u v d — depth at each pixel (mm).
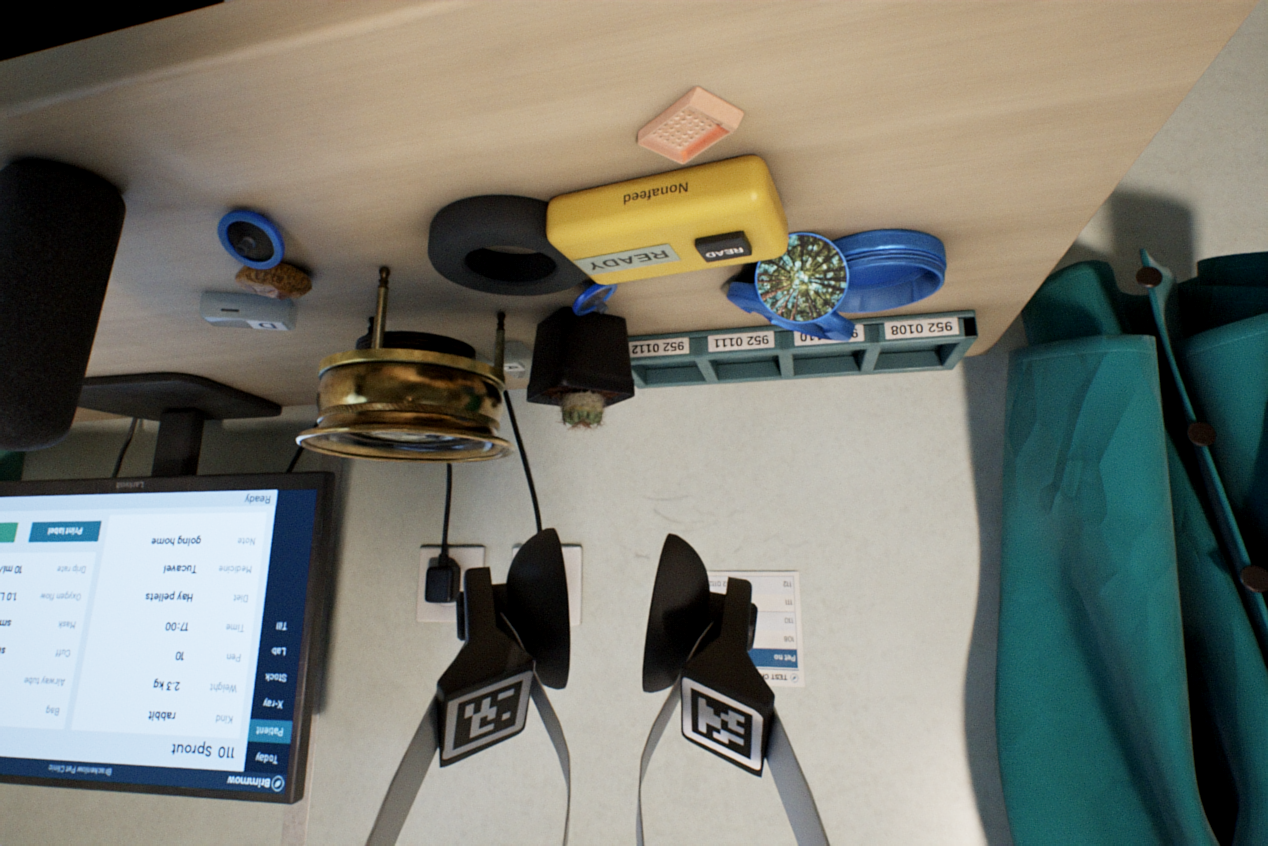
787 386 740
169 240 419
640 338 600
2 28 788
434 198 371
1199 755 508
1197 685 502
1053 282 621
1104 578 500
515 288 439
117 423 997
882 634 661
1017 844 534
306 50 262
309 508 715
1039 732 555
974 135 315
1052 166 340
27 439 315
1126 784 529
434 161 336
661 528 743
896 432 699
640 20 248
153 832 829
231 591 711
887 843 621
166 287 491
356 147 324
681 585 163
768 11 243
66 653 735
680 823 672
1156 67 271
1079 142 321
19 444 315
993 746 615
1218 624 477
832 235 415
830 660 668
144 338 605
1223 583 479
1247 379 483
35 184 326
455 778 743
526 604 160
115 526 759
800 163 338
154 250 432
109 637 728
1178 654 473
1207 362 500
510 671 137
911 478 685
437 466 836
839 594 679
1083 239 691
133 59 281
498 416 497
